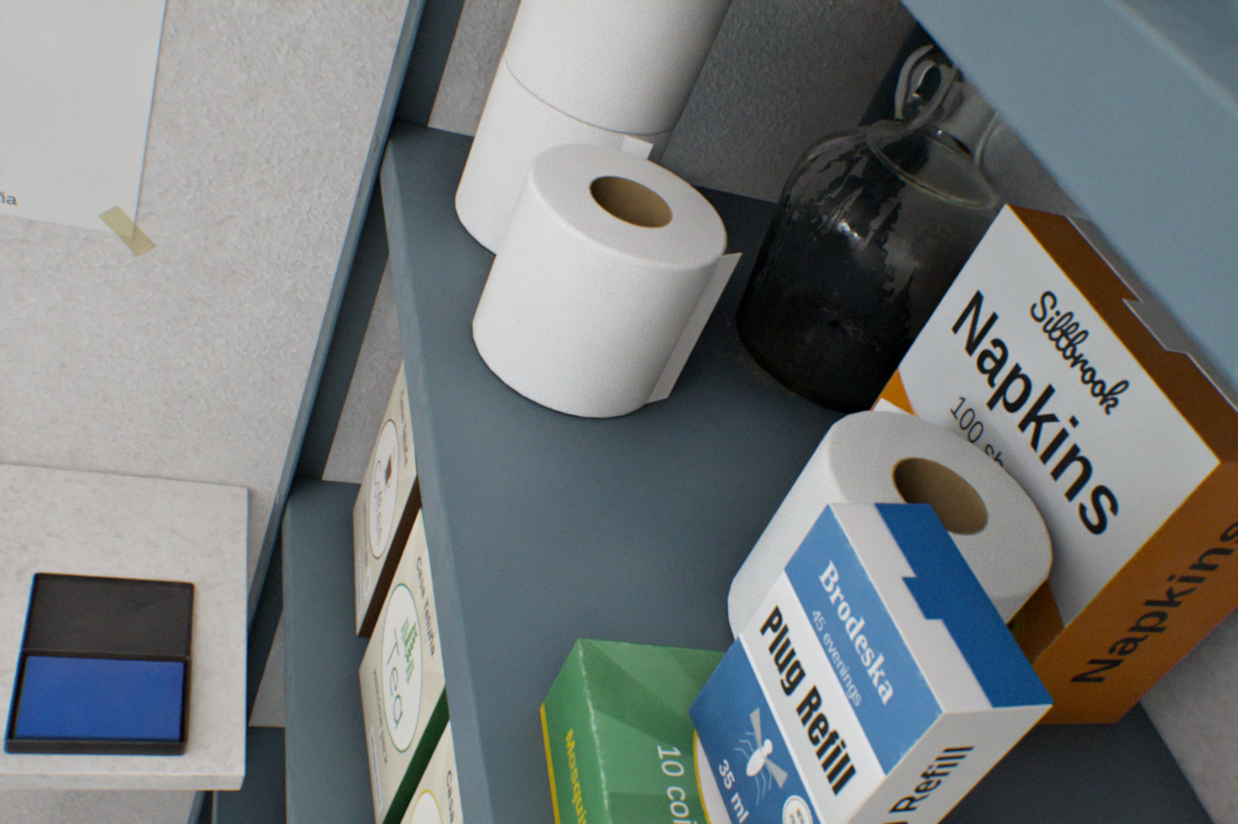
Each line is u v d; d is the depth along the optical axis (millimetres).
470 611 488
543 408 602
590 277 554
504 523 532
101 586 880
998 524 490
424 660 705
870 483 480
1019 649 343
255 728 1180
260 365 924
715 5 607
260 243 850
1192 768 577
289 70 767
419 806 680
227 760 817
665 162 873
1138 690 558
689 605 535
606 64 609
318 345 873
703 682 442
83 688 804
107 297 855
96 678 812
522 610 498
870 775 338
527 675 474
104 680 813
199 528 955
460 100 806
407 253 661
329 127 800
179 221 825
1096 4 198
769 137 877
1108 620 504
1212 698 572
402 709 737
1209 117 174
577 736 421
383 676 785
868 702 341
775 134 876
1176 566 487
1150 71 185
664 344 594
